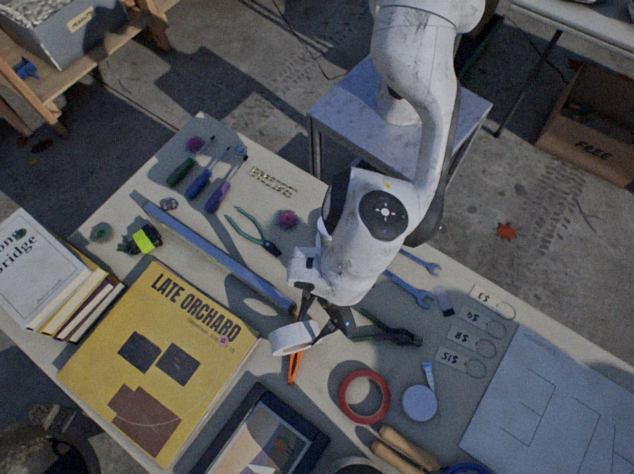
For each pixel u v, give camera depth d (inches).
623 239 68.83
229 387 32.44
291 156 77.28
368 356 33.32
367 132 44.78
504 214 71.25
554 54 88.21
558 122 70.22
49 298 29.23
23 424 49.76
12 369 61.05
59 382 32.77
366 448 30.40
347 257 20.09
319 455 29.51
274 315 34.91
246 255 37.35
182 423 30.41
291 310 33.29
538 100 82.50
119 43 78.89
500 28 91.99
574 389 31.76
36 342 34.17
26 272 30.13
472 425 30.81
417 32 18.95
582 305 64.01
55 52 72.66
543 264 67.11
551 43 58.23
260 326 34.52
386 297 35.44
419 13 18.69
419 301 34.96
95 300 33.41
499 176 74.67
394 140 44.25
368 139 44.36
